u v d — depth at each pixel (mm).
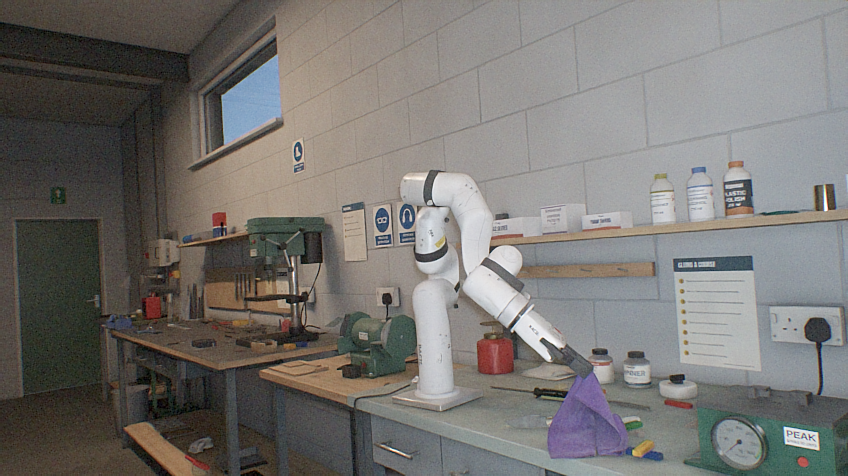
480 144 2197
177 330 3870
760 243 1433
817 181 1333
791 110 1370
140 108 6364
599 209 1794
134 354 7001
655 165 1644
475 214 1319
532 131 1994
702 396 1428
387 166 2685
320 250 3083
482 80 2177
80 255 6899
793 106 1366
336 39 3010
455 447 1374
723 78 1489
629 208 1712
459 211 1346
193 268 5052
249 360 2498
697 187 1405
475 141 2218
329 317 3166
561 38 1886
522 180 2038
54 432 4808
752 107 1437
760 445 902
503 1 2081
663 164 1625
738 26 1456
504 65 2087
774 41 1393
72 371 6776
